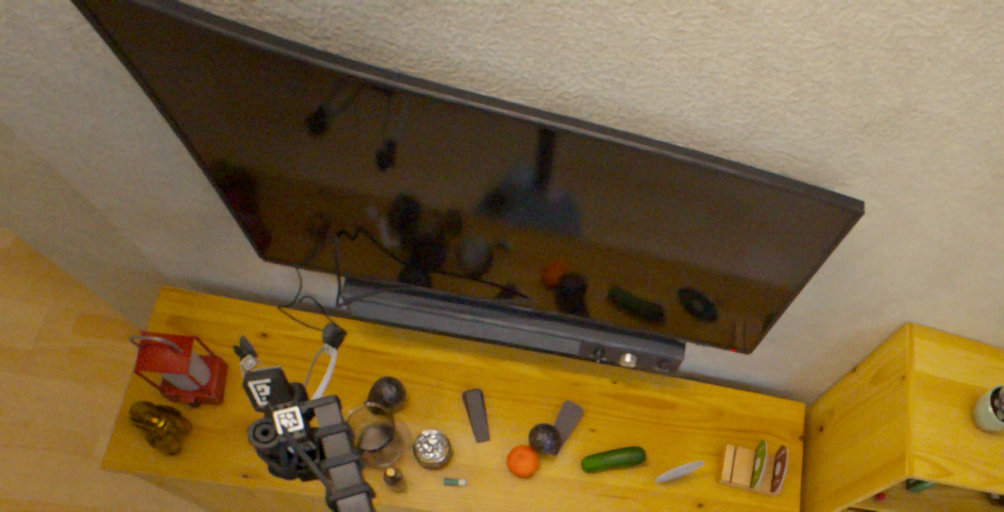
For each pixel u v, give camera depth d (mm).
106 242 1242
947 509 1834
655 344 1498
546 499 1568
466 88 886
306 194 988
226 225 1179
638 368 1757
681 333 1442
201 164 921
